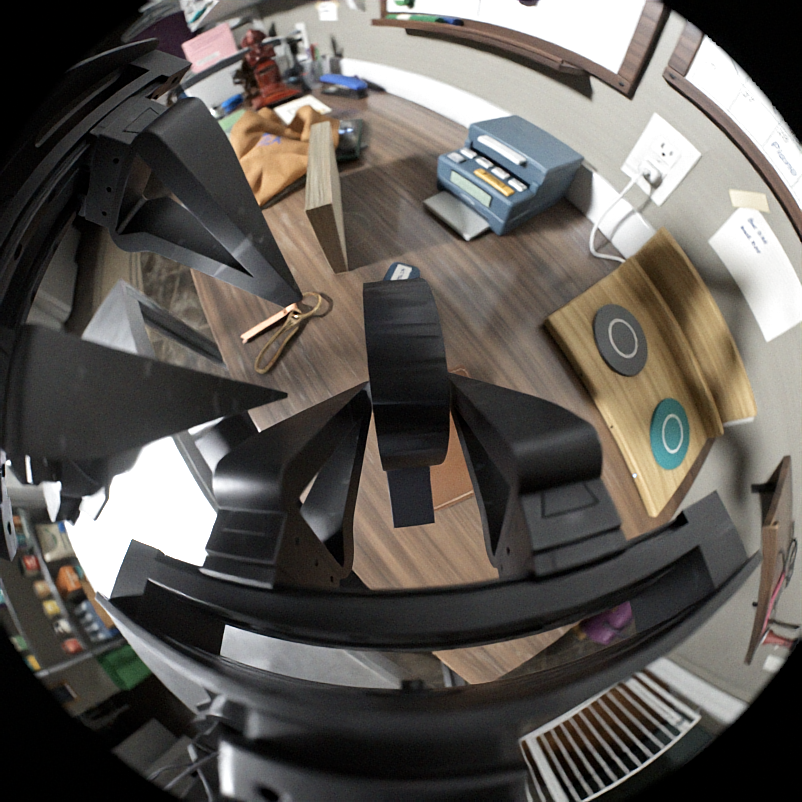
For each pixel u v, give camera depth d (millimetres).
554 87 194
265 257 72
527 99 246
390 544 253
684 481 254
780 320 107
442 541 253
